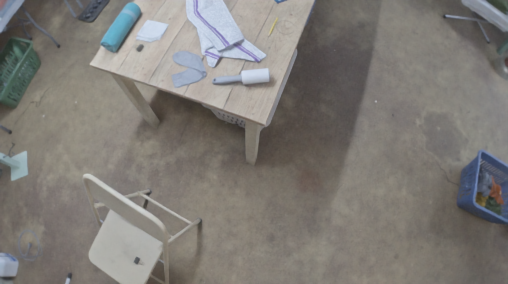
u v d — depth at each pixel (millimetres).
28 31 2271
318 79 2098
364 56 2175
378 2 2376
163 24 1234
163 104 2019
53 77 2093
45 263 1654
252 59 1171
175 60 1178
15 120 1975
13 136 1932
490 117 2060
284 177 1882
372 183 1877
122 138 1941
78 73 2100
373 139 1969
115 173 1867
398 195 1854
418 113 2040
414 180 1885
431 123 2019
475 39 2331
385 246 1752
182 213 1803
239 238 1765
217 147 1933
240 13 1263
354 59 2162
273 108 1714
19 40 1913
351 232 1781
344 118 2010
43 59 2153
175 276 1684
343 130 1984
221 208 1818
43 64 2137
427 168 1912
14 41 1961
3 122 1969
